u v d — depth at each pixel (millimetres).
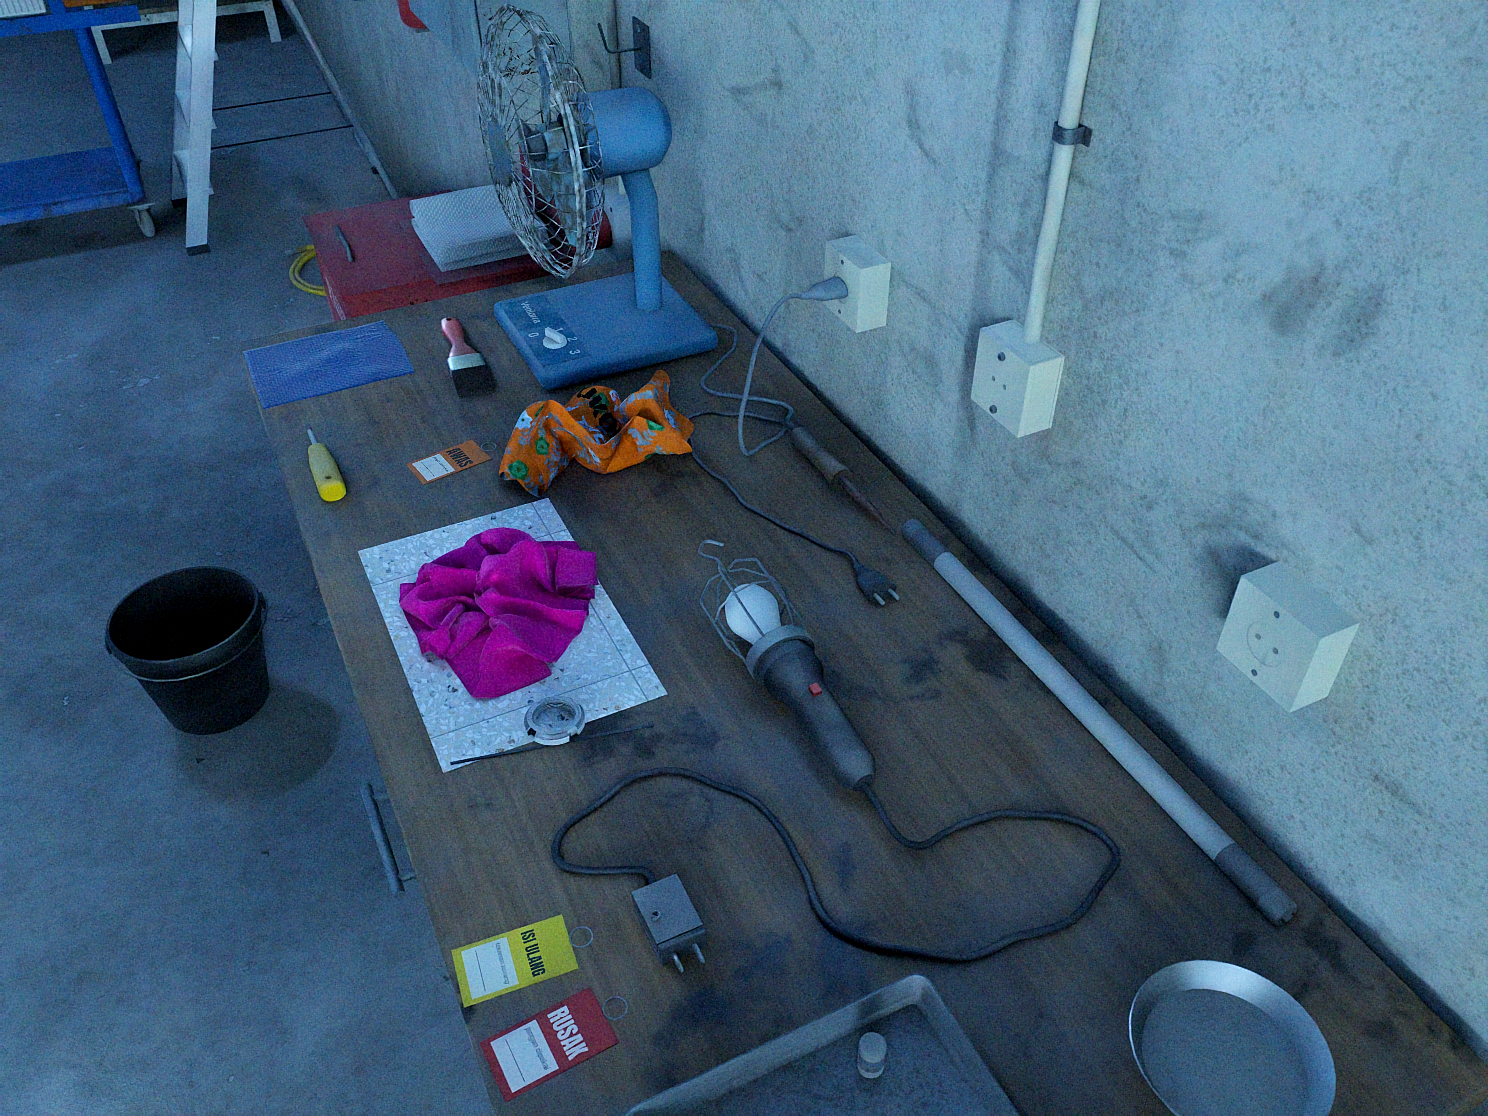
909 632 1300
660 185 2027
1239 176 923
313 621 2564
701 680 1245
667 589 1355
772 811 1115
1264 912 1020
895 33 1281
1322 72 834
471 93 3018
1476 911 922
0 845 2122
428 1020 1866
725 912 1032
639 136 1575
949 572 1346
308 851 2110
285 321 3568
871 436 1596
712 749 1173
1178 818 1091
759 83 1595
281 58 5423
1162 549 1130
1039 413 1210
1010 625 1273
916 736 1185
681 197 1958
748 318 1853
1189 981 960
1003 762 1160
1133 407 1109
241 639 2207
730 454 1558
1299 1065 914
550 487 1504
